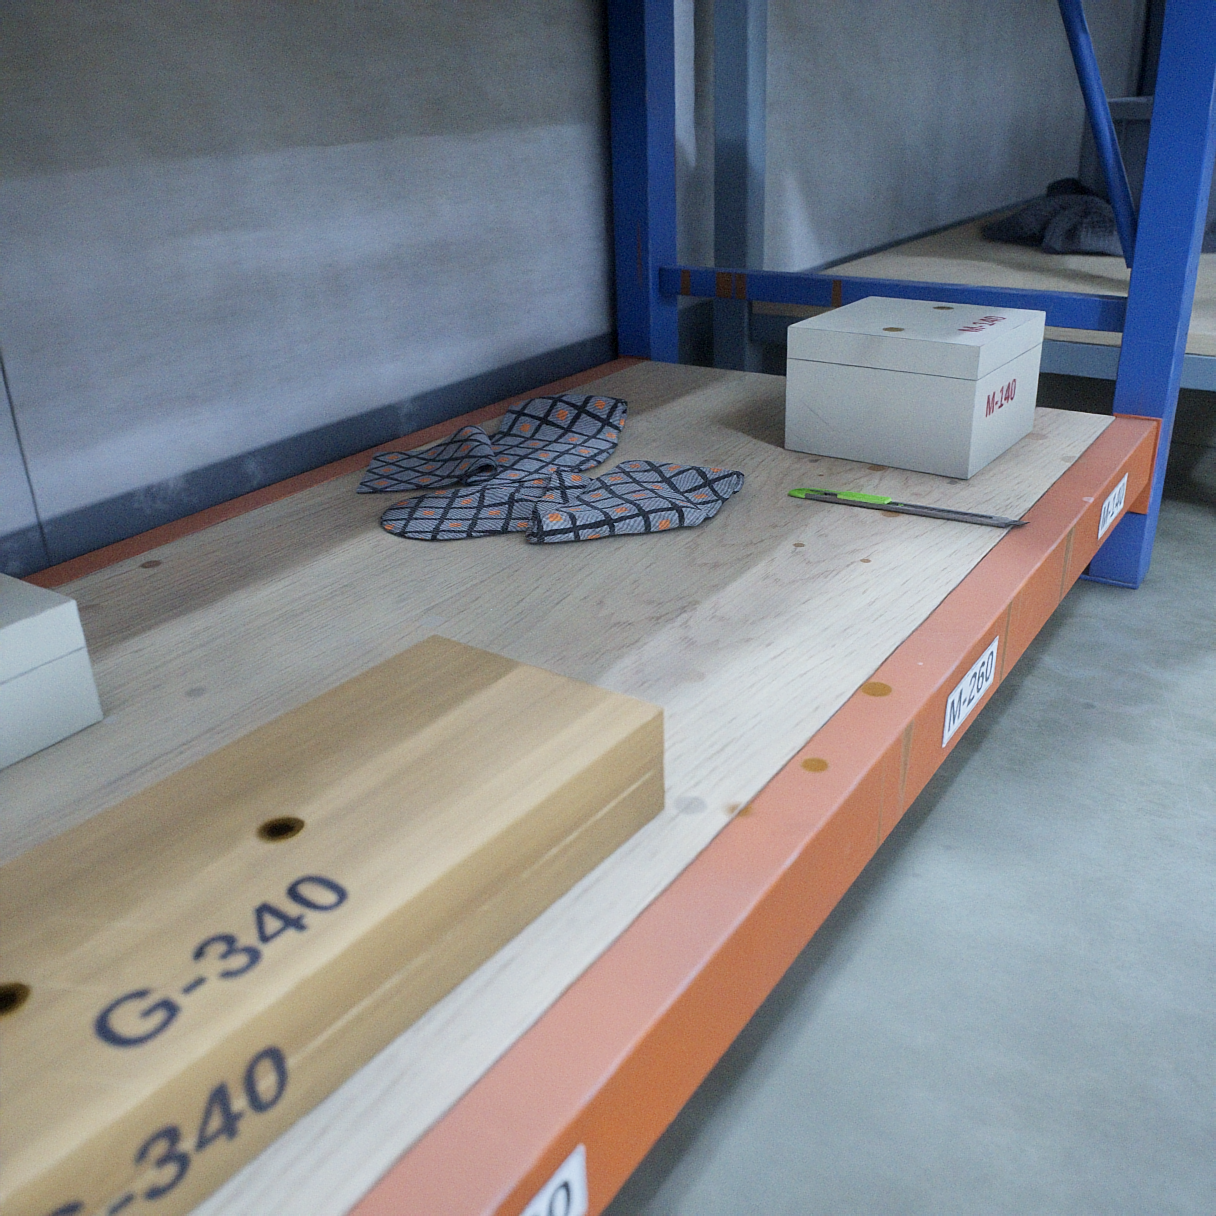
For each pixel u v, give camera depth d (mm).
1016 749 713
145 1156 258
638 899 379
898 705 489
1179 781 674
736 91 1112
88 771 463
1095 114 829
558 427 858
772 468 789
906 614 571
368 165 828
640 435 873
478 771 373
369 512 736
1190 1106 460
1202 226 833
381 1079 313
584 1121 305
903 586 602
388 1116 301
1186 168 793
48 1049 267
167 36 676
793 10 1294
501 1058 319
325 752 387
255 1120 286
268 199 763
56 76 626
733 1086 482
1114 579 930
